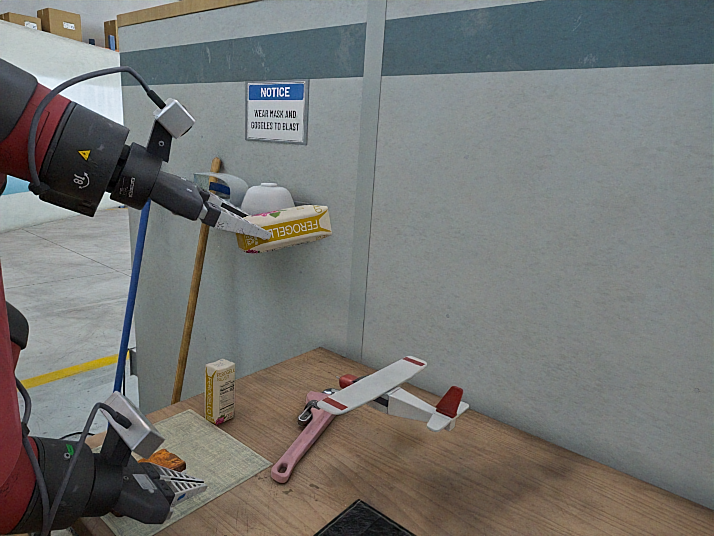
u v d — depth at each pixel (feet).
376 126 3.247
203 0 4.155
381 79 3.170
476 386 3.084
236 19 3.952
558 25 2.457
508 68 2.647
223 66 4.144
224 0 3.987
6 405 0.283
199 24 4.261
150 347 5.795
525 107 2.624
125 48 5.093
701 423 2.338
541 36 2.516
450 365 3.182
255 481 2.350
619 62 2.316
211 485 2.300
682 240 2.270
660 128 2.255
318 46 3.457
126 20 4.971
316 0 3.405
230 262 4.523
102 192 1.477
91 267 16.058
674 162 2.242
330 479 2.397
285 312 4.141
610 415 2.597
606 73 2.358
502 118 2.712
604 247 2.486
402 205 3.221
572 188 2.538
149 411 6.081
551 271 2.674
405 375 2.622
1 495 1.327
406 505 2.257
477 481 2.452
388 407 2.461
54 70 7.016
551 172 2.592
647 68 2.251
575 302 2.619
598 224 2.487
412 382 3.401
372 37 3.157
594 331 2.581
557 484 2.468
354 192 3.461
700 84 2.138
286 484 2.343
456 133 2.899
